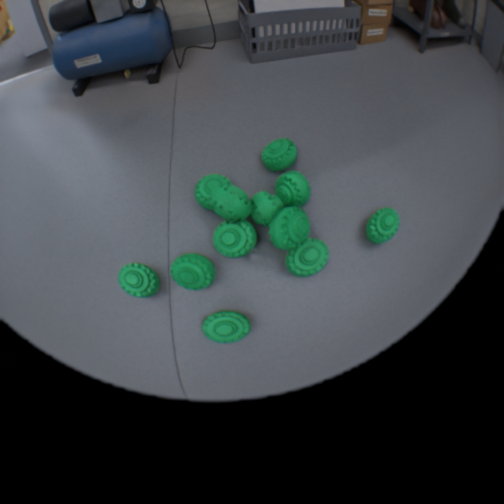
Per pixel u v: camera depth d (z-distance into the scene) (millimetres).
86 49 754
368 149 483
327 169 474
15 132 728
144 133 662
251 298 267
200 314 246
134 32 745
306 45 882
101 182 528
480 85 449
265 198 376
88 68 798
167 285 305
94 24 770
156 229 418
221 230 361
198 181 464
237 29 1027
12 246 298
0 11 2795
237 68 863
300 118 621
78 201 476
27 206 438
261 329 198
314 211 398
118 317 220
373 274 221
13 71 1345
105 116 747
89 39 750
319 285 255
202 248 375
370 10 790
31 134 709
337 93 672
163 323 223
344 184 429
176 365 112
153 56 800
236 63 891
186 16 981
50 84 1013
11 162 583
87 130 699
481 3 534
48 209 443
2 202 425
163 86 839
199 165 551
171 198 482
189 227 419
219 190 367
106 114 755
